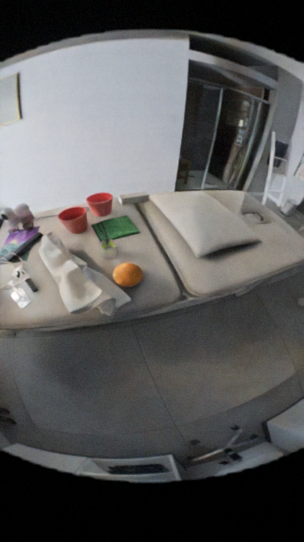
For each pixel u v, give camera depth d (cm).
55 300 42.1
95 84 54.7
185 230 54.9
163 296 45.0
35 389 54.6
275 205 208.6
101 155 127.8
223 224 55.2
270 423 26.0
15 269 48.2
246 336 86.8
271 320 93.2
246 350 79.9
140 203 80.7
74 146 110.8
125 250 55.4
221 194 87.9
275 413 37.2
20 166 107.7
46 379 62.1
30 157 104.1
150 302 44.1
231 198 84.8
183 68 43.6
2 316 36.5
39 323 38.2
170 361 78.0
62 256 43.2
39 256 52.6
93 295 35.2
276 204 211.6
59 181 139.4
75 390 60.0
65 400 53.2
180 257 54.9
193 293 47.8
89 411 49.6
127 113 92.1
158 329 92.4
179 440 32.4
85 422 42.0
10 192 127.2
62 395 55.7
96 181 153.2
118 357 79.0
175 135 122.4
